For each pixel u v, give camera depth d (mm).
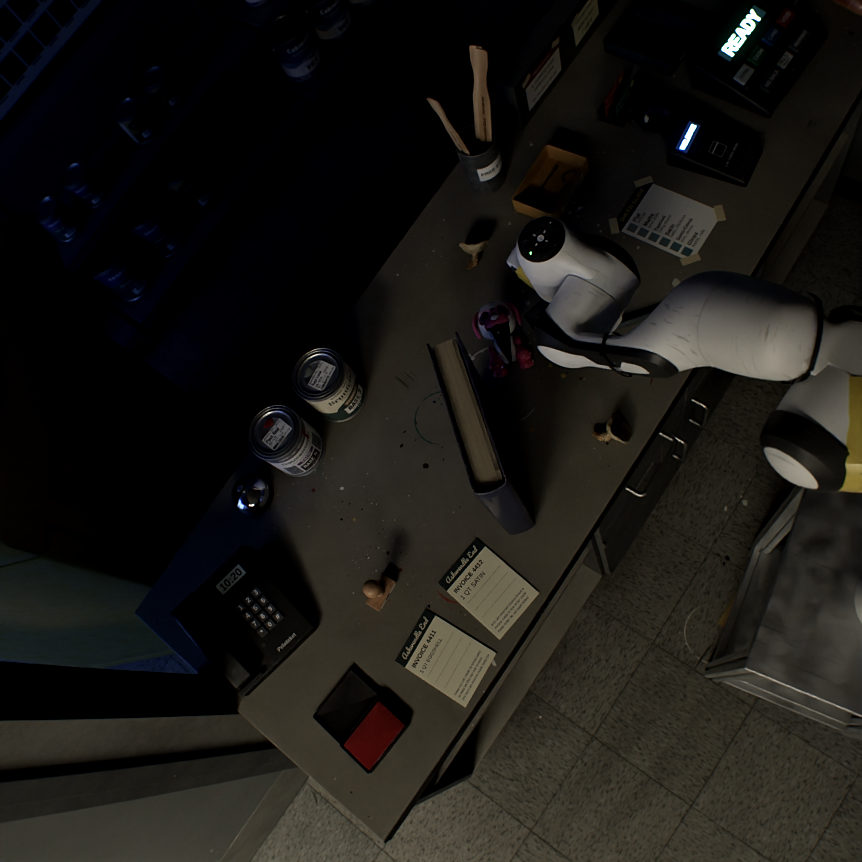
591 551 1712
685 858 1855
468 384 1126
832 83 1454
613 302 1037
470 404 1116
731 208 1424
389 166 2854
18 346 1346
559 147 1576
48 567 1346
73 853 1273
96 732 1011
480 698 1257
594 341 984
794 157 1423
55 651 2083
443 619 1316
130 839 1429
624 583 2129
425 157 2822
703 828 1867
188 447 1944
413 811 2074
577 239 1035
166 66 2686
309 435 1420
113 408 1625
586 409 1372
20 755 896
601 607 2124
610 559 1842
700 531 2119
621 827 1921
